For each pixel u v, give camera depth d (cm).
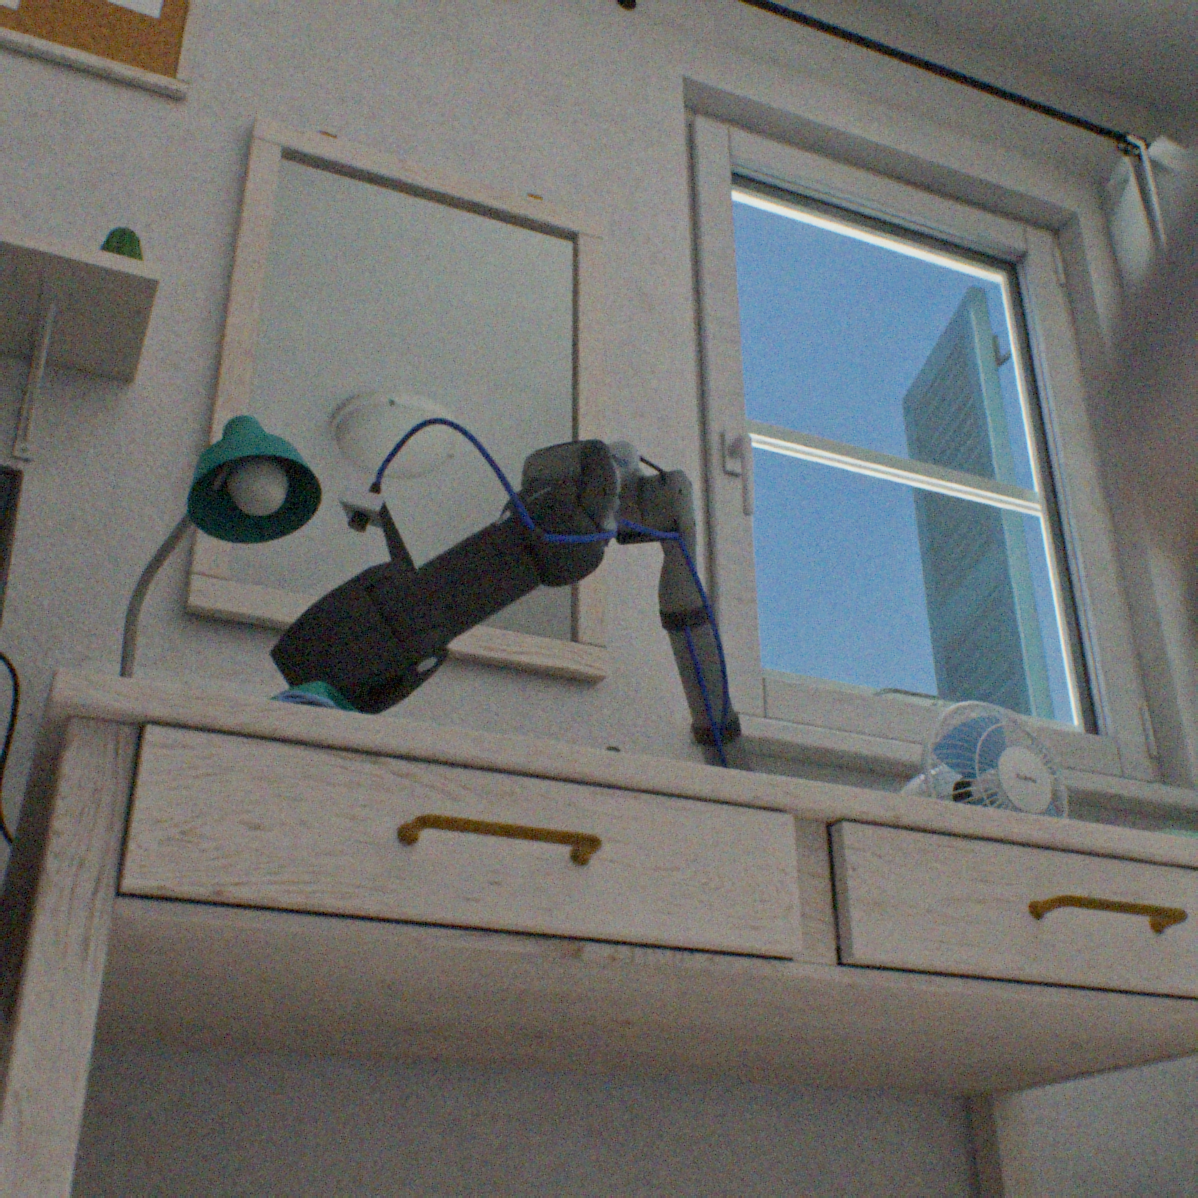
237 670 155.3
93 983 86.5
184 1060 136.5
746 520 198.5
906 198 243.7
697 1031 127.6
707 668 146.3
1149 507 11.4
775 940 105.5
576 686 172.0
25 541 151.7
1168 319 10.2
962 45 264.5
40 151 173.0
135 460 160.8
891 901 111.2
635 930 101.3
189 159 181.5
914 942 110.5
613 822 104.2
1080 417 237.9
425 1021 122.4
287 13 199.0
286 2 199.8
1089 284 250.3
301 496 137.8
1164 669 217.5
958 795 175.8
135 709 92.7
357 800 96.9
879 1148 162.5
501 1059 140.9
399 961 101.6
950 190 252.0
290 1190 135.5
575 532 114.5
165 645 153.1
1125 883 121.8
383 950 98.5
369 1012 118.6
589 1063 143.4
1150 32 264.7
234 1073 137.8
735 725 148.5
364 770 98.0
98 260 146.3
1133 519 11.9
